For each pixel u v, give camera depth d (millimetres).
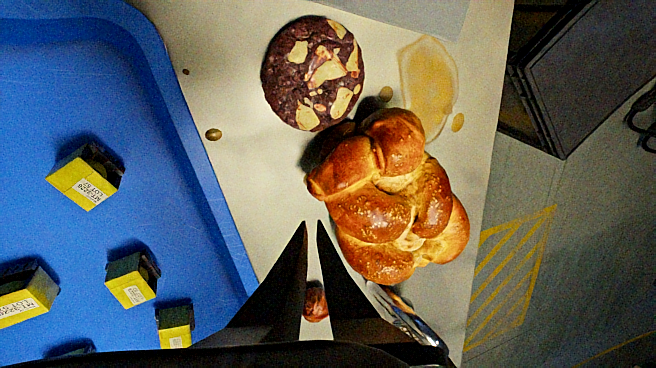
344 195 301
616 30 909
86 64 230
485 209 1728
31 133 238
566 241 2174
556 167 1782
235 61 265
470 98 364
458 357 628
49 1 190
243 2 249
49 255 279
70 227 275
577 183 1921
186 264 330
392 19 273
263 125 296
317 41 265
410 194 331
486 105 377
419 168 322
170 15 237
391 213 303
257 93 282
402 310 363
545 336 2760
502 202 1751
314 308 380
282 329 121
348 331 101
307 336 447
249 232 341
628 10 891
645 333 3593
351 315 113
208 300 359
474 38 332
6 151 238
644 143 1896
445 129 371
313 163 331
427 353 88
